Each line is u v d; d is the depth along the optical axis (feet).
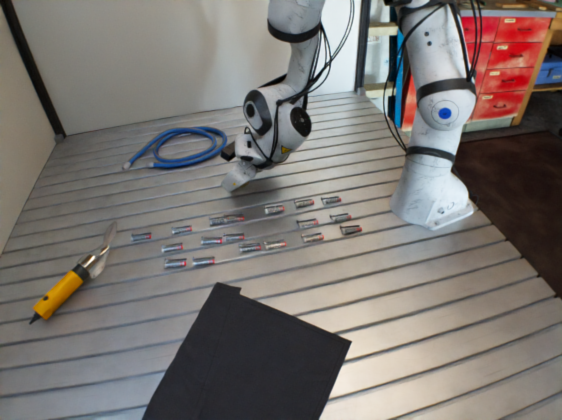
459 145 8.107
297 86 2.804
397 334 2.118
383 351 2.067
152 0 3.616
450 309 2.225
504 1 7.272
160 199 3.241
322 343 2.098
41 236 2.922
